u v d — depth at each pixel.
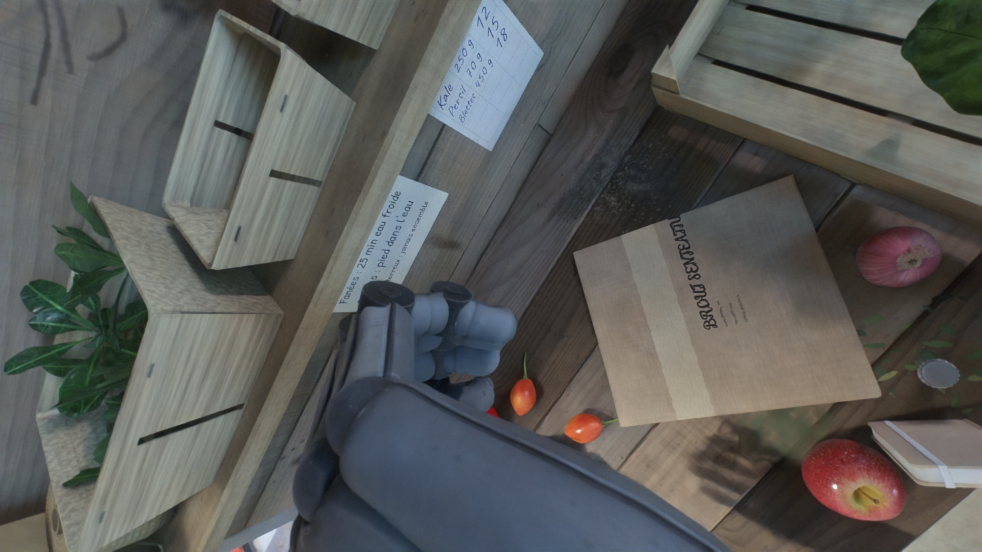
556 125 0.673
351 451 0.060
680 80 0.558
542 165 0.677
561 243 0.653
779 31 0.500
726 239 0.527
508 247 0.706
